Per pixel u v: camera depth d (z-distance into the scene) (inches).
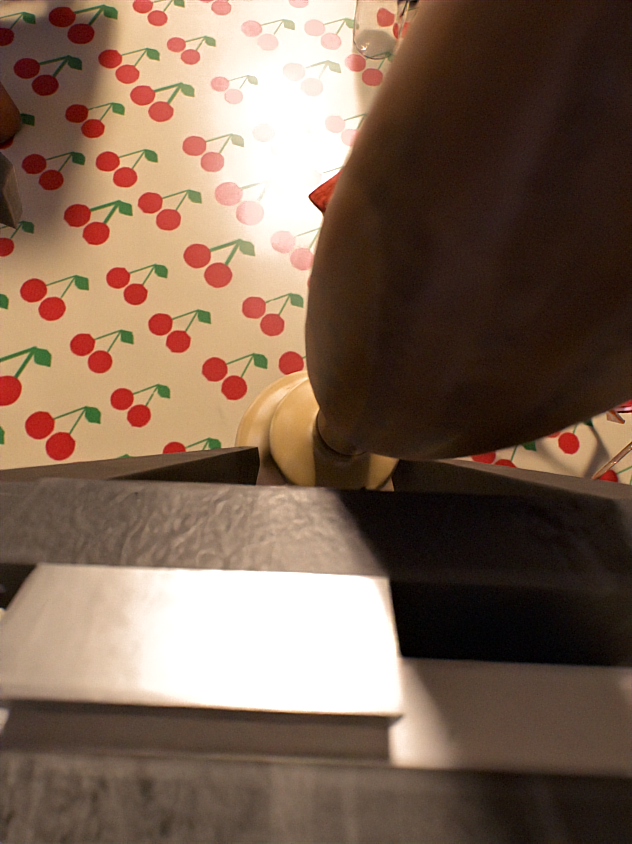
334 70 10.28
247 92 9.99
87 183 9.23
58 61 9.82
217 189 9.41
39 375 8.31
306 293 9.03
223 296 8.90
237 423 8.37
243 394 8.50
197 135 9.66
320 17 10.58
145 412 8.30
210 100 9.87
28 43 9.87
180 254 9.03
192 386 8.46
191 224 9.19
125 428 8.21
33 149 9.32
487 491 2.25
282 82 10.11
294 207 9.44
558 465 8.62
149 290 8.82
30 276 8.72
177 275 8.93
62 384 8.31
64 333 8.52
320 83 10.17
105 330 8.59
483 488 2.30
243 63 10.15
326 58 10.34
